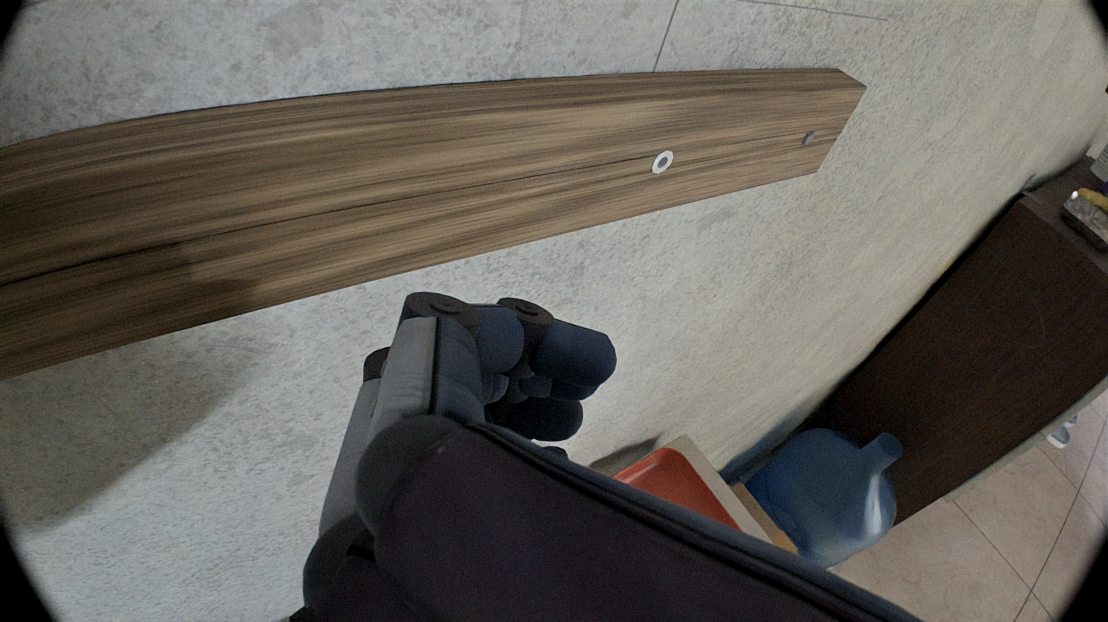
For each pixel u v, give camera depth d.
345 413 0.215
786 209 0.316
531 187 0.153
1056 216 0.832
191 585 0.247
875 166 0.351
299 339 0.172
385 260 0.142
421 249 0.147
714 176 0.205
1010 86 0.411
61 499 0.157
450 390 0.054
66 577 0.186
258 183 0.107
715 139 0.187
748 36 0.187
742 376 0.573
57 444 0.142
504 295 0.218
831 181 0.325
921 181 0.443
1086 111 0.799
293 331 0.168
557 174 0.156
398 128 0.116
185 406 0.163
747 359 0.530
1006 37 0.329
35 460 0.140
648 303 0.302
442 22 0.124
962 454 1.014
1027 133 0.583
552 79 0.150
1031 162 0.746
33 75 0.082
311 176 0.113
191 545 0.221
